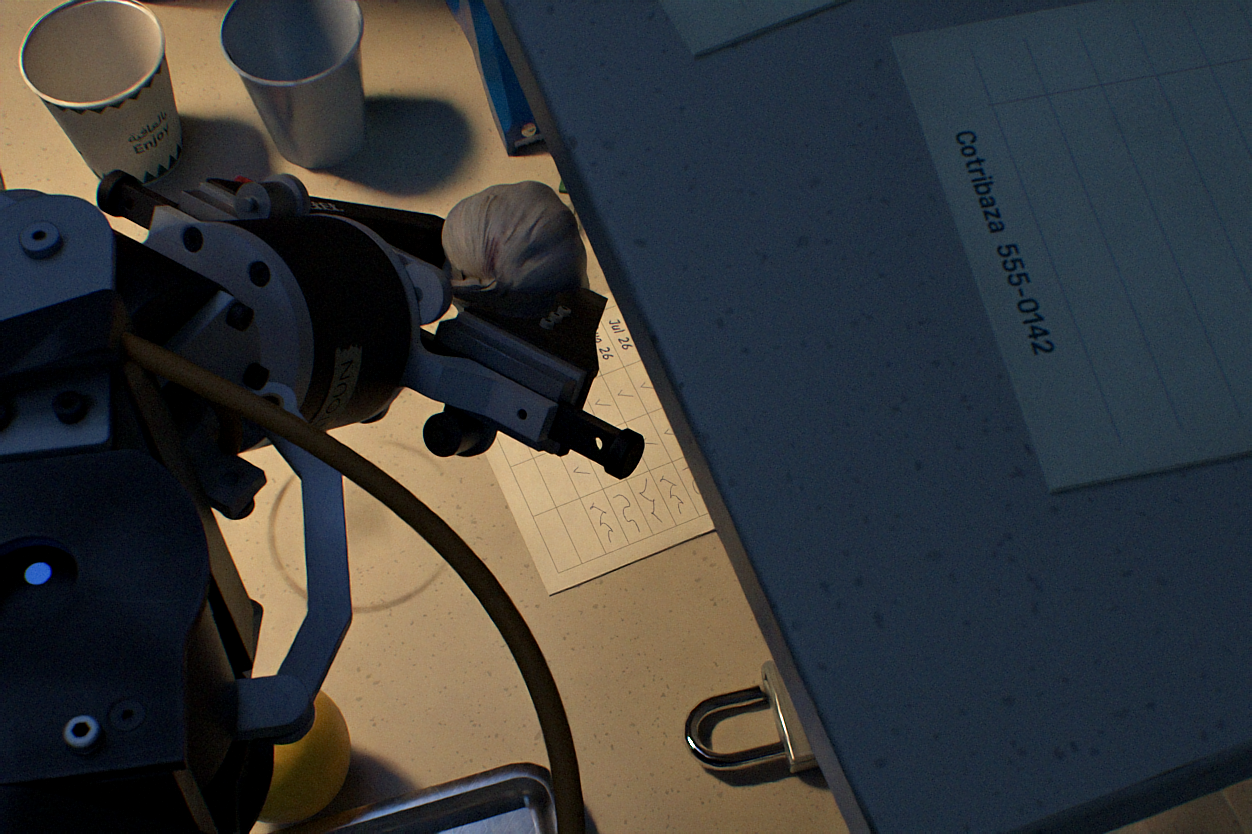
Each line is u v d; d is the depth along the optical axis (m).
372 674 0.798
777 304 0.285
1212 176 0.293
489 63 0.909
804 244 0.290
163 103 0.894
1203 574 0.260
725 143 0.301
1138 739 0.249
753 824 0.760
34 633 0.292
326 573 0.368
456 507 0.837
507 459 0.847
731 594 0.811
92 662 0.289
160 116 0.897
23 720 0.282
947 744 0.249
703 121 0.303
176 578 0.298
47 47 0.894
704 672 0.793
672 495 0.835
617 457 0.436
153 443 0.328
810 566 0.263
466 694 0.792
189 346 0.357
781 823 0.759
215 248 0.400
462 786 0.753
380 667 0.800
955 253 0.289
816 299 0.285
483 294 0.521
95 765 0.278
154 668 0.288
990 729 0.250
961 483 0.269
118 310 0.321
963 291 0.285
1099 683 0.253
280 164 0.937
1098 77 0.303
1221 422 0.271
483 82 0.932
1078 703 0.252
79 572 0.299
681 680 0.792
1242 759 0.249
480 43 0.904
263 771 0.358
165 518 0.305
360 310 0.420
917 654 0.256
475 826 0.759
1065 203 0.291
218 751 0.332
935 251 0.289
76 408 0.315
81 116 0.868
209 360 0.366
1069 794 0.245
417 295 0.444
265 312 0.398
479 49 0.909
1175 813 0.717
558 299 0.512
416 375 0.444
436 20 0.981
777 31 0.312
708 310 0.285
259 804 0.354
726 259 0.290
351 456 0.306
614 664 0.797
